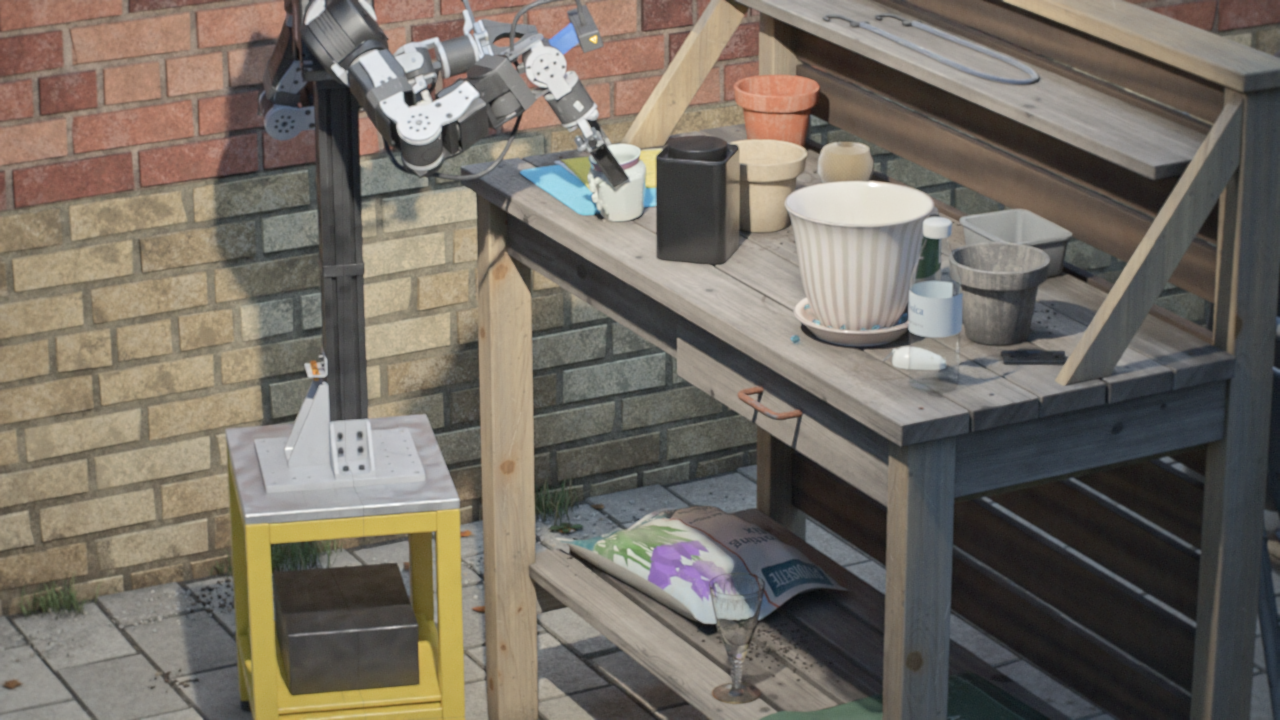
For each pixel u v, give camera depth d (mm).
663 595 5133
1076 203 4641
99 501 5826
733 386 4506
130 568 5895
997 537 4963
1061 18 4502
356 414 5122
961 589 5078
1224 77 4201
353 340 5082
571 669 5589
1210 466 4389
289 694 5147
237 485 5096
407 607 5204
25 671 5579
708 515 5307
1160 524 4583
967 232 4635
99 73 5599
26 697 5485
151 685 5531
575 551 5307
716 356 4535
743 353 4466
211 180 5752
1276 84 4195
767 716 4749
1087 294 4528
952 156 4906
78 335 5713
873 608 5141
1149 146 4294
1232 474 4367
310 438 5110
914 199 4376
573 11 4789
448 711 5134
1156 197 4469
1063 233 4591
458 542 5047
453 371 6082
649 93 6104
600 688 5528
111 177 5658
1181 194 4199
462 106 4664
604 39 6035
